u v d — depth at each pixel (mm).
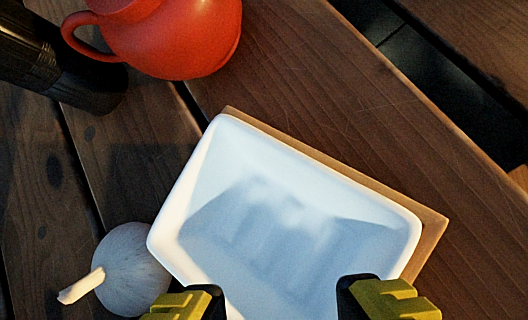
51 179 306
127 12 180
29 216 309
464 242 159
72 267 271
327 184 146
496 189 158
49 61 228
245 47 240
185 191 181
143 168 259
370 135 189
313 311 161
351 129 194
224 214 194
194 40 194
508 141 779
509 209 154
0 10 199
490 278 152
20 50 212
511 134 779
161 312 95
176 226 185
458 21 470
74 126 307
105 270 198
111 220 263
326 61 210
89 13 209
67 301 176
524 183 380
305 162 150
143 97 275
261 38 235
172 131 254
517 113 435
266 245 176
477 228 158
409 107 183
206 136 179
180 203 182
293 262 171
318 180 149
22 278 296
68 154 304
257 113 224
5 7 203
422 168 174
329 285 161
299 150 166
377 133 187
